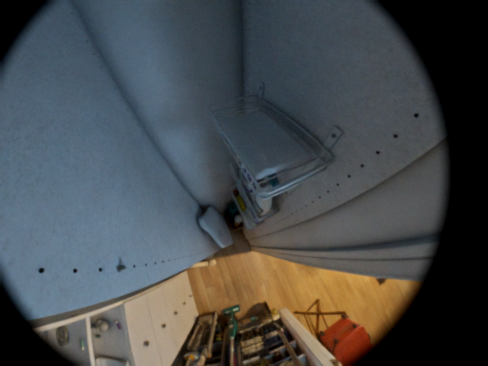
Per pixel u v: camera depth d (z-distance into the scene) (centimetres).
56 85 8.4
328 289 92.4
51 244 5.7
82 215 10.1
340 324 42.7
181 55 25.4
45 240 5.3
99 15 11.6
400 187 7.6
